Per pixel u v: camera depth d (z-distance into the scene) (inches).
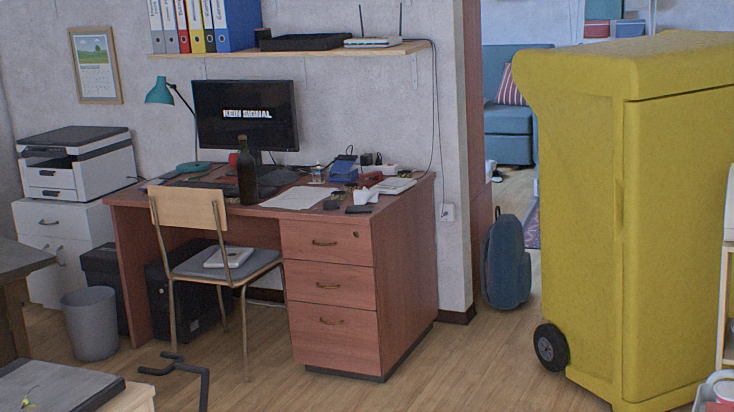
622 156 111.14
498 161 260.37
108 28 169.85
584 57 114.50
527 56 125.65
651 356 118.08
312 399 132.61
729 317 123.56
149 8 150.84
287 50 142.10
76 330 148.79
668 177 112.32
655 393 120.02
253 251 147.59
